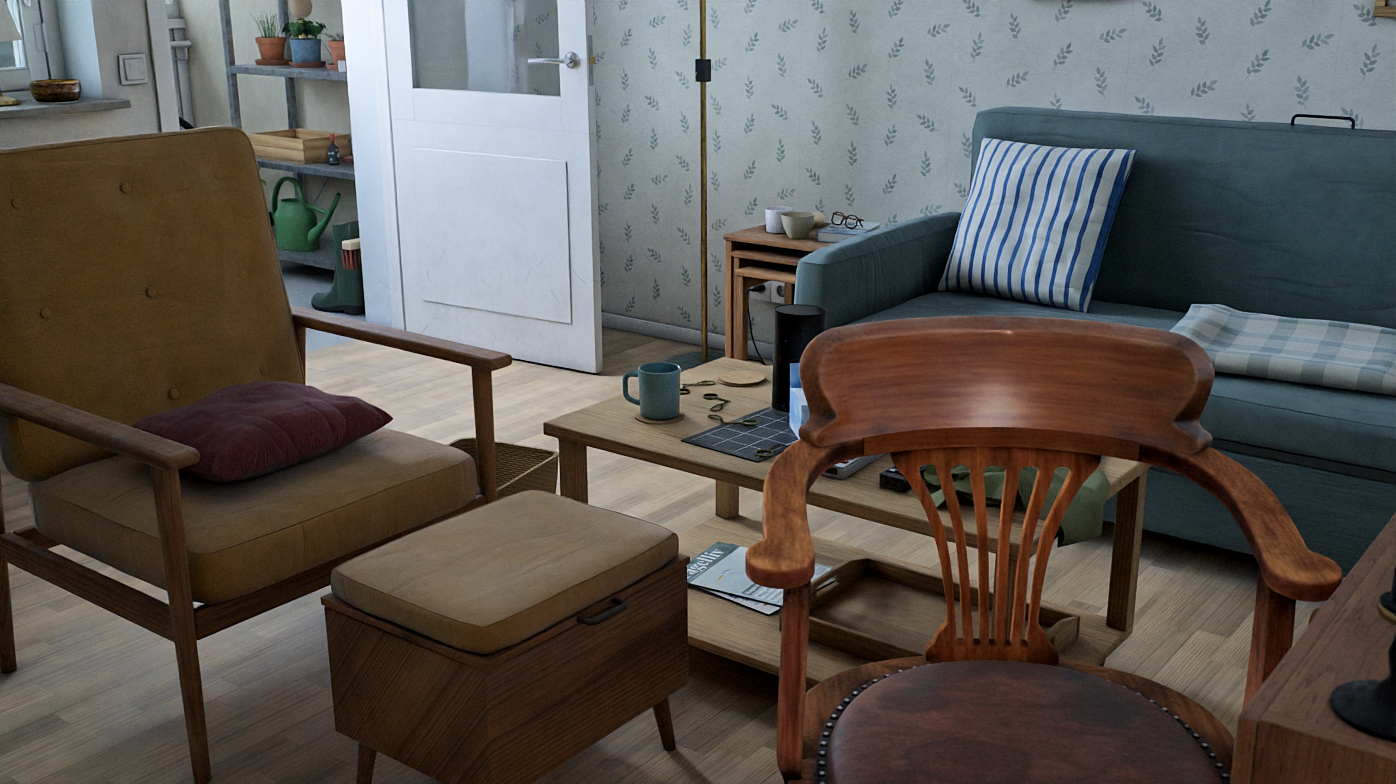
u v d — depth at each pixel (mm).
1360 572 1335
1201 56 3680
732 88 4604
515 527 2290
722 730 2469
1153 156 3620
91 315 2590
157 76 4071
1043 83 3958
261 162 5850
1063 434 1765
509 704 2022
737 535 3067
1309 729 1056
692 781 2316
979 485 1790
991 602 2686
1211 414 2975
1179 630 2832
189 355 2739
